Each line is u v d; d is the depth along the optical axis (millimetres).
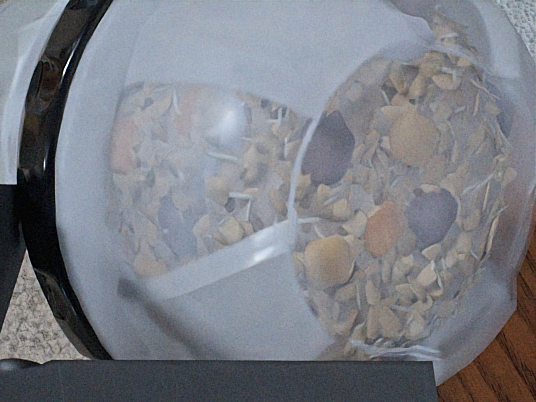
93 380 60
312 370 60
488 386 389
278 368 60
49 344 1245
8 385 59
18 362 60
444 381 392
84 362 61
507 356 391
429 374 60
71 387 59
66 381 60
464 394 390
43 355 1243
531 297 396
